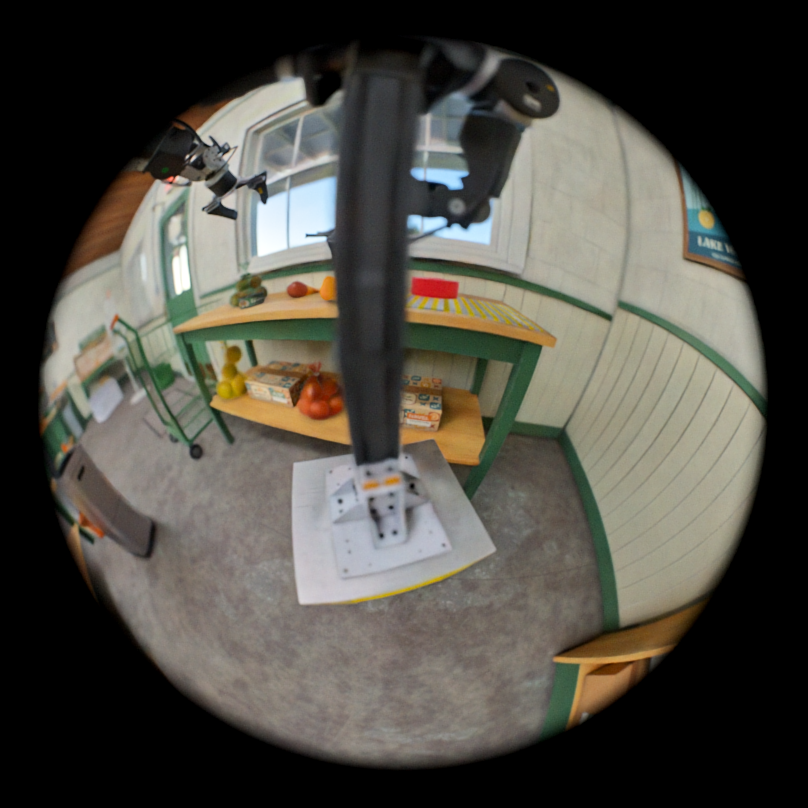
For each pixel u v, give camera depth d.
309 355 1.183
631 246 0.386
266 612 0.378
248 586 0.439
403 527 0.301
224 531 0.591
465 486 0.776
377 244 0.118
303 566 0.261
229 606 0.333
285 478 0.894
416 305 0.428
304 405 0.767
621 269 0.510
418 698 0.175
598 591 0.368
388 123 0.053
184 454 0.856
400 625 0.433
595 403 0.842
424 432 0.772
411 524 0.342
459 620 0.440
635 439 0.512
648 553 0.238
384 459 0.255
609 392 0.729
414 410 0.729
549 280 0.704
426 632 0.410
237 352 0.821
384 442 0.236
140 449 0.734
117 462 0.517
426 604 0.501
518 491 0.891
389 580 0.262
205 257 0.818
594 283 0.624
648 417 0.449
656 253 0.245
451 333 0.436
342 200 0.091
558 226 0.533
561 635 0.277
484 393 1.120
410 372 1.133
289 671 0.200
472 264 0.760
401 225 0.113
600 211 0.381
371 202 0.097
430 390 0.814
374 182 0.088
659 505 0.285
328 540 0.310
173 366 1.622
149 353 1.653
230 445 1.001
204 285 0.959
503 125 0.064
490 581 0.555
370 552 0.294
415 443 0.522
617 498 0.537
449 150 0.457
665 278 0.251
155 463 0.712
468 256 0.699
